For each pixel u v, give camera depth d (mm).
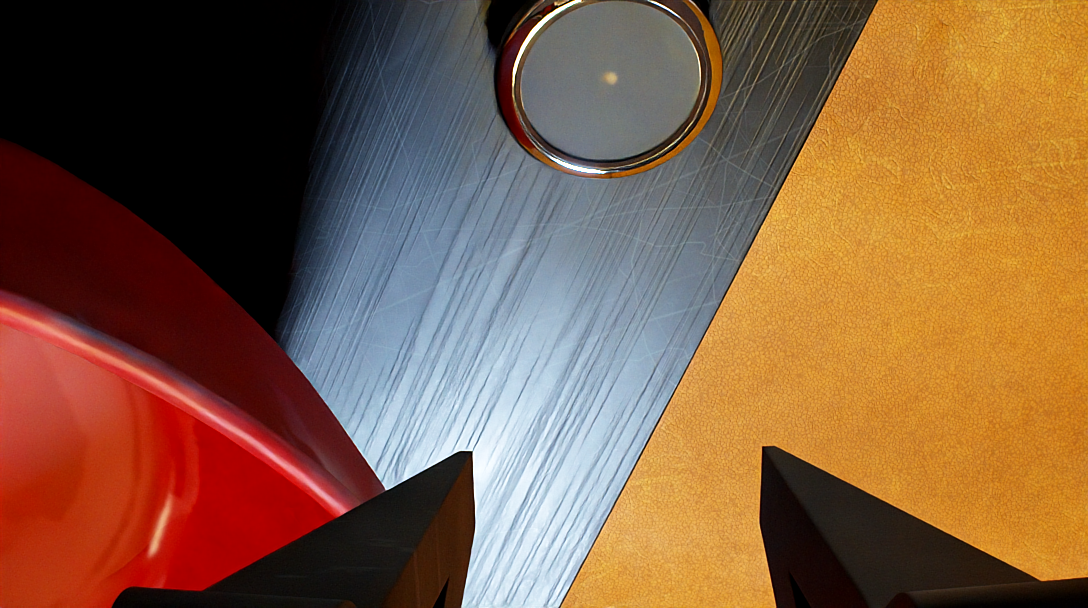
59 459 431
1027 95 765
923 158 776
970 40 749
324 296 421
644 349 438
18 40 382
